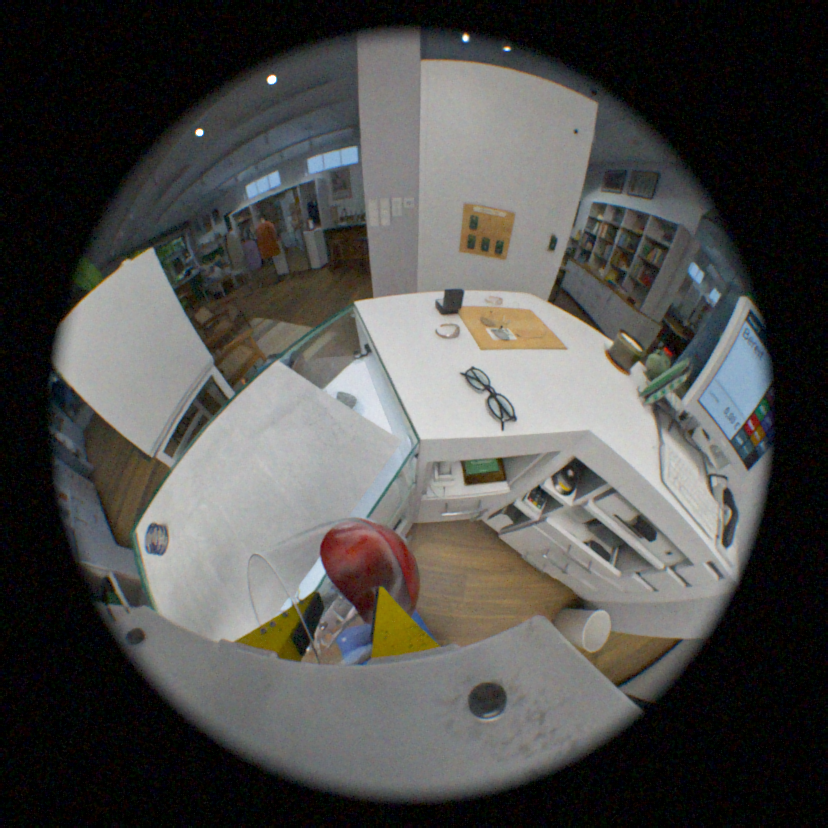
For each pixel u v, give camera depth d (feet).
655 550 0.869
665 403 1.192
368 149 2.659
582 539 1.850
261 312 8.992
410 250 4.799
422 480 1.498
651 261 3.961
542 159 2.166
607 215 5.746
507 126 1.785
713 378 0.434
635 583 1.127
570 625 1.801
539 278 4.624
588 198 7.198
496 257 4.491
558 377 1.295
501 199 3.283
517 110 1.379
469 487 1.993
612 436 0.993
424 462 1.232
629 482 0.914
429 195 3.553
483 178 2.977
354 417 1.078
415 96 1.522
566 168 2.100
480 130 2.030
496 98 1.271
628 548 1.451
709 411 0.502
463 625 2.443
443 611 2.612
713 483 0.595
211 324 5.686
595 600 1.947
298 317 8.106
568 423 1.058
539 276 4.579
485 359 1.370
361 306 1.840
